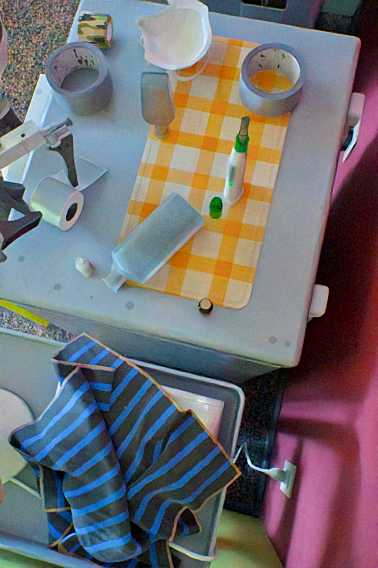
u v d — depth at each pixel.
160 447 0.707
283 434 1.356
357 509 0.676
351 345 0.890
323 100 0.831
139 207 0.805
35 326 1.697
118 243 0.794
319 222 0.786
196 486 0.684
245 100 0.816
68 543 0.721
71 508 0.735
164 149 0.825
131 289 0.778
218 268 0.776
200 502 0.695
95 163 0.829
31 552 0.704
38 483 0.760
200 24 0.834
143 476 0.679
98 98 0.824
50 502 0.729
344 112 0.826
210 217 0.795
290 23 1.146
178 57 0.857
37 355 0.814
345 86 0.835
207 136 0.826
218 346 0.756
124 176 0.821
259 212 0.792
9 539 0.733
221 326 0.758
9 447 0.759
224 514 1.373
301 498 0.997
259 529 1.299
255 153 0.815
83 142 0.838
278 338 0.750
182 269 0.779
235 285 0.769
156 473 0.675
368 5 1.601
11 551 0.752
